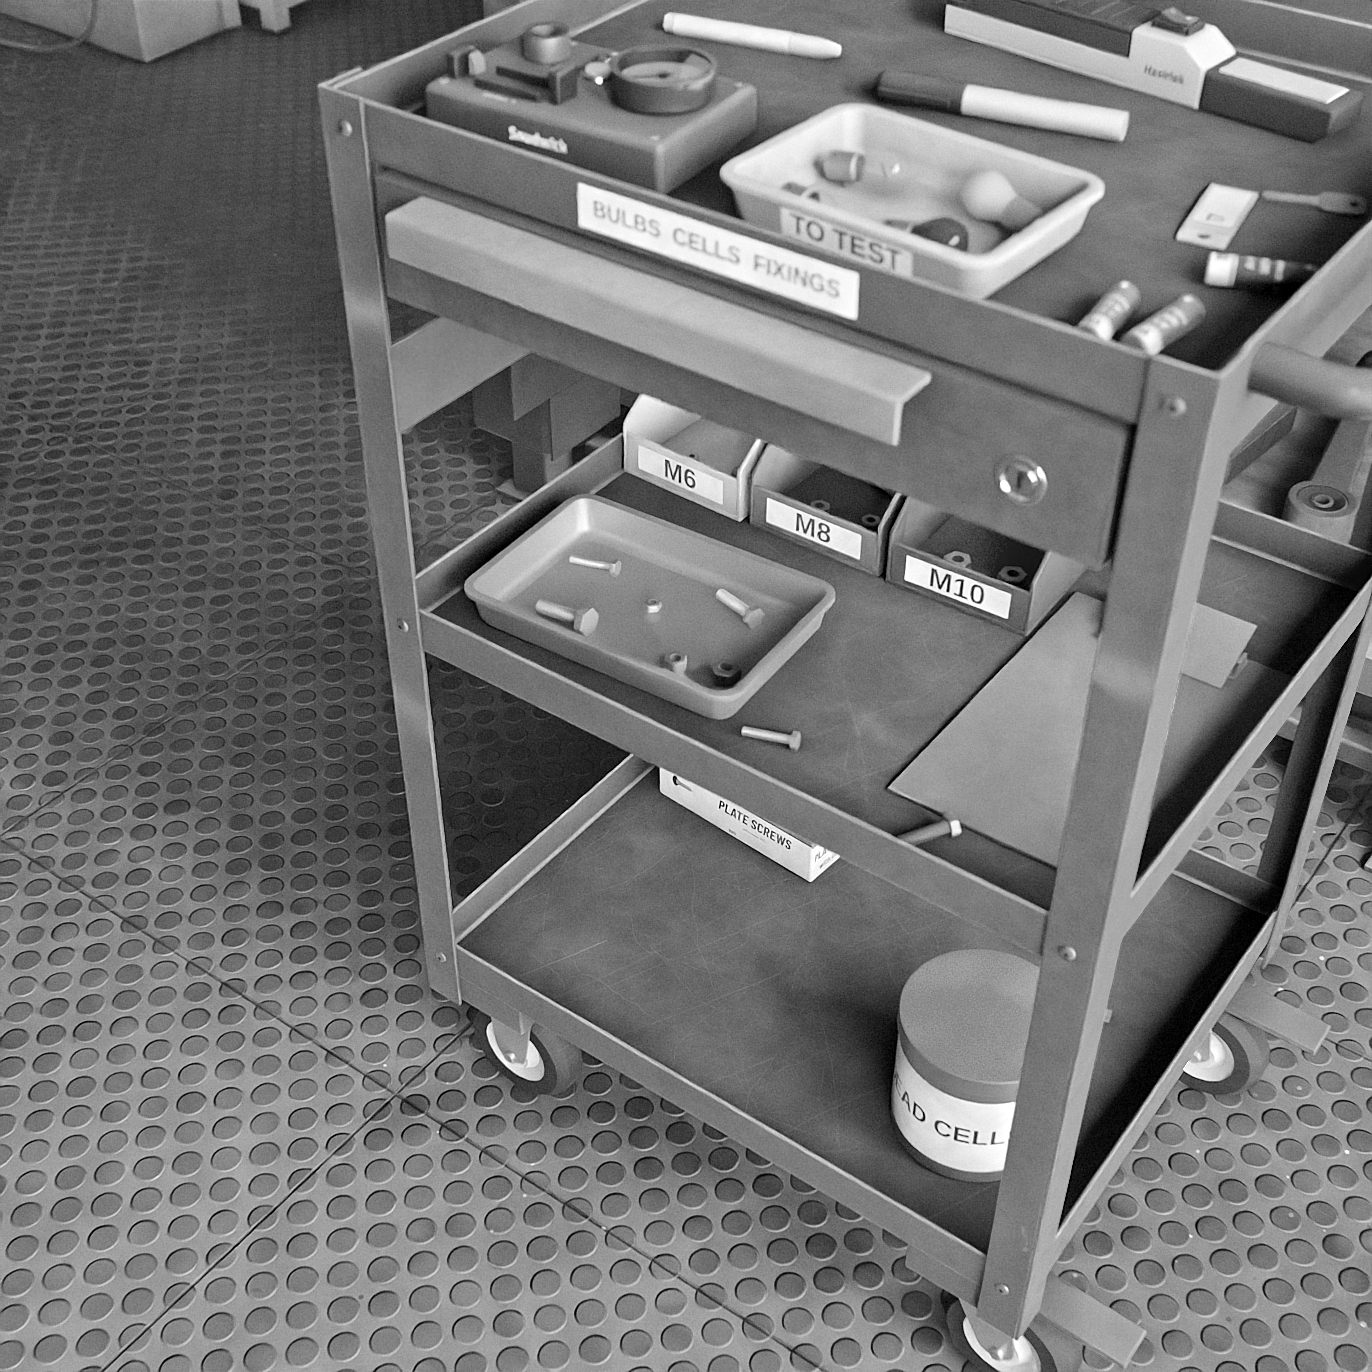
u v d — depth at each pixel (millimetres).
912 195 948
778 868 1486
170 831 1745
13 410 2319
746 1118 1264
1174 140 1011
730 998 1382
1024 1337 1273
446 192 976
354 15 3364
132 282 2579
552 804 1776
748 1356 1335
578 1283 1380
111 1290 1374
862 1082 1323
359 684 1912
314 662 1939
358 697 1896
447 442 2267
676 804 1543
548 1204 1433
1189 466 785
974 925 1440
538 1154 1468
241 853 1723
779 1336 1348
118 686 1908
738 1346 1341
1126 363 780
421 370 1138
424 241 952
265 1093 1513
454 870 1708
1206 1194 1443
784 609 1225
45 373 2388
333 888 1690
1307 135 1005
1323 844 1740
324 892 1686
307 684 1912
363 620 1995
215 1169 1456
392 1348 1339
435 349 1141
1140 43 1046
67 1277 1382
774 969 1404
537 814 1765
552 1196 1438
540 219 952
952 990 1245
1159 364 768
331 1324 1353
